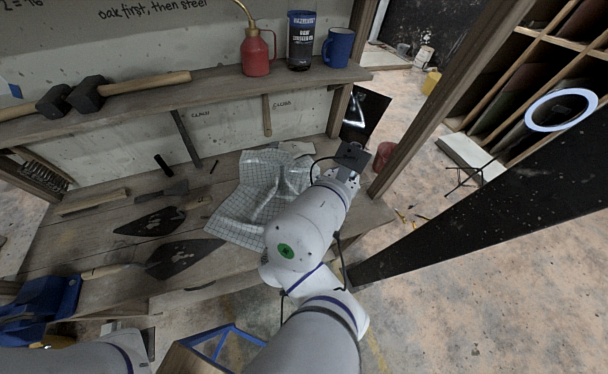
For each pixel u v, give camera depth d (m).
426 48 3.442
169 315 1.147
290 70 0.523
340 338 0.166
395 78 3.314
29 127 0.374
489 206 0.377
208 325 1.123
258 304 1.205
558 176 0.265
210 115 0.675
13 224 1.496
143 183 0.743
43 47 0.376
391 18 4.246
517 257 1.357
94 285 0.510
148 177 0.763
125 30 0.407
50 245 0.577
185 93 0.445
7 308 0.364
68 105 0.409
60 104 0.387
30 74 0.403
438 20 3.296
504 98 1.891
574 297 1.163
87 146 0.602
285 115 0.783
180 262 0.560
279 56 0.579
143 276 0.532
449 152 2.050
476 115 2.154
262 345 0.970
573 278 1.243
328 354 0.133
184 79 0.448
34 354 0.149
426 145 2.175
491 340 1.043
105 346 0.260
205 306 1.189
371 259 0.939
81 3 0.346
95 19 0.373
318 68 0.535
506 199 0.344
